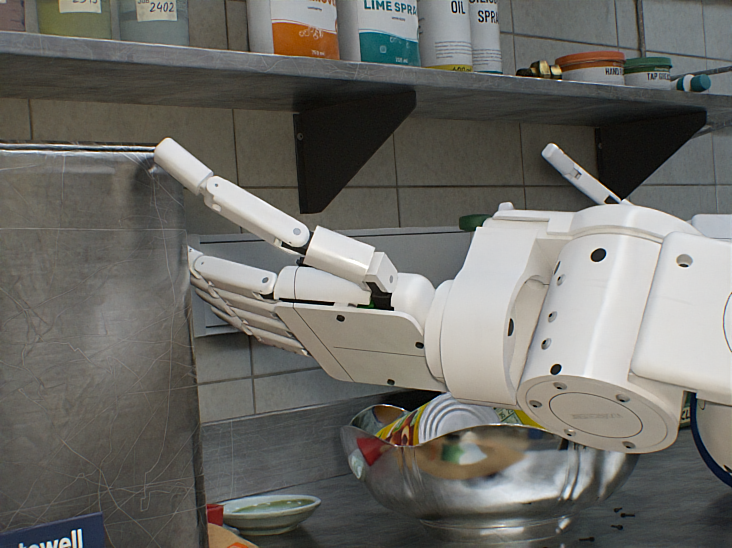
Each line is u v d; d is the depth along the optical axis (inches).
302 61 50.06
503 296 26.20
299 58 49.95
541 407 26.12
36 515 25.15
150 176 27.45
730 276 24.24
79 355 26.01
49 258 25.65
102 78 47.16
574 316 25.25
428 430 41.86
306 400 60.34
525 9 73.39
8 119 50.29
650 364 23.63
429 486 41.62
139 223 27.19
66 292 25.88
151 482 27.06
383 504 44.04
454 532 43.58
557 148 46.84
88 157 26.26
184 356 27.82
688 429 67.91
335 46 54.84
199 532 27.87
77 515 25.79
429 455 41.22
